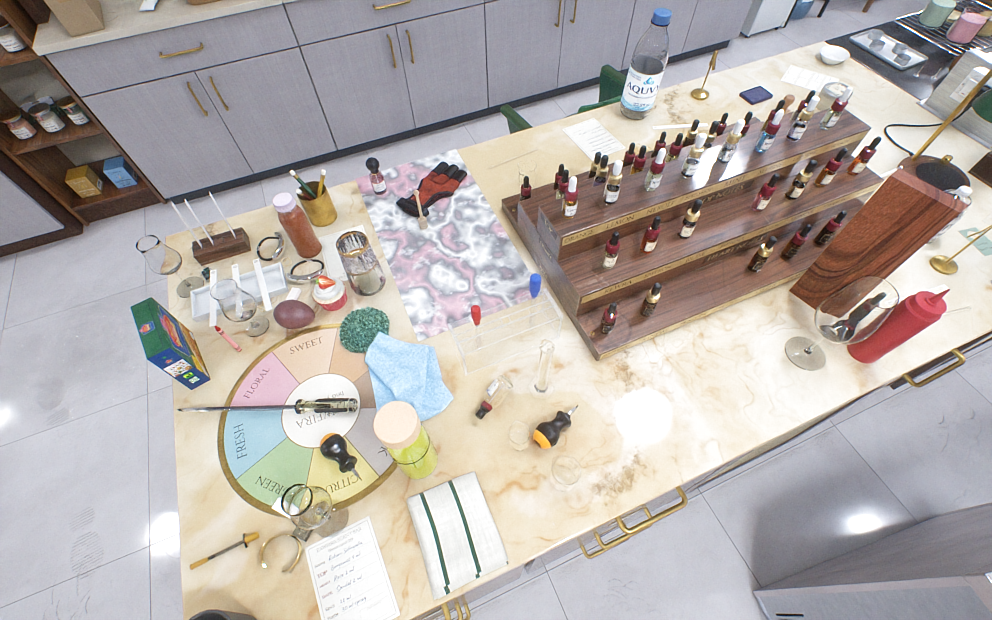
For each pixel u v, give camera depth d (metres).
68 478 1.698
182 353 0.818
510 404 0.841
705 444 0.792
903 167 1.126
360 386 0.868
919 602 0.869
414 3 2.122
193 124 2.145
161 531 1.591
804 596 1.198
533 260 1.022
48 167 2.246
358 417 0.835
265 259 1.038
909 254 0.740
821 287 0.895
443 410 0.838
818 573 1.311
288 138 2.376
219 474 0.787
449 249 1.045
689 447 0.790
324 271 1.021
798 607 1.247
